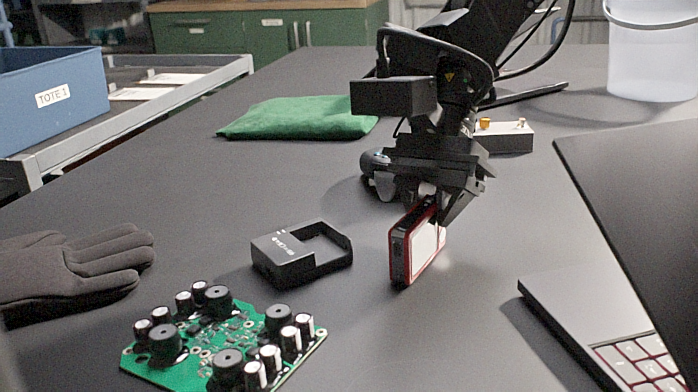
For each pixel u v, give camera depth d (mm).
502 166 821
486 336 476
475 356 454
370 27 3269
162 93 1469
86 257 586
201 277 582
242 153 923
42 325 519
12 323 524
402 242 530
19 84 1077
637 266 368
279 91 1300
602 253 589
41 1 3848
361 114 514
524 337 472
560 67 1395
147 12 3712
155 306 538
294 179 812
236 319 508
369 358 458
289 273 550
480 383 426
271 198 755
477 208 699
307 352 462
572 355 450
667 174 418
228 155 918
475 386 424
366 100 507
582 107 1073
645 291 358
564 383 423
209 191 786
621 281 509
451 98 582
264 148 941
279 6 3250
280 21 3296
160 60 1838
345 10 3186
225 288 514
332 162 867
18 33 4310
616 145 430
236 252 626
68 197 789
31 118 1111
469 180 553
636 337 440
